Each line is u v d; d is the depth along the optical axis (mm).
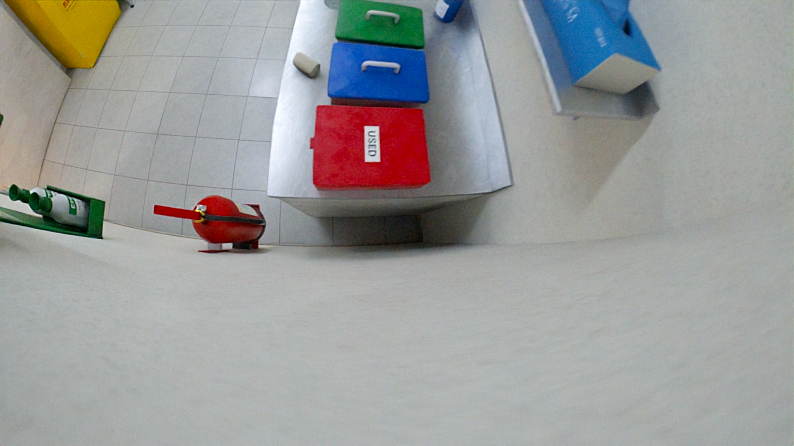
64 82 923
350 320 168
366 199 686
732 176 211
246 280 282
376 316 179
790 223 82
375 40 757
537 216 589
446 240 1104
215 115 1397
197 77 1444
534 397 61
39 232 122
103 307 71
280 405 56
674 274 130
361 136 637
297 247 1123
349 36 734
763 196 164
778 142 154
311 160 654
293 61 719
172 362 59
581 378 64
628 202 369
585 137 476
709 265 113
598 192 433
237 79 1538
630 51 273
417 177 635
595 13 283
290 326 144
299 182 620
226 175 1286
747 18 188
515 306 171
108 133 1057
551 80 309
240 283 259
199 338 93
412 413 61
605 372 62
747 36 192
